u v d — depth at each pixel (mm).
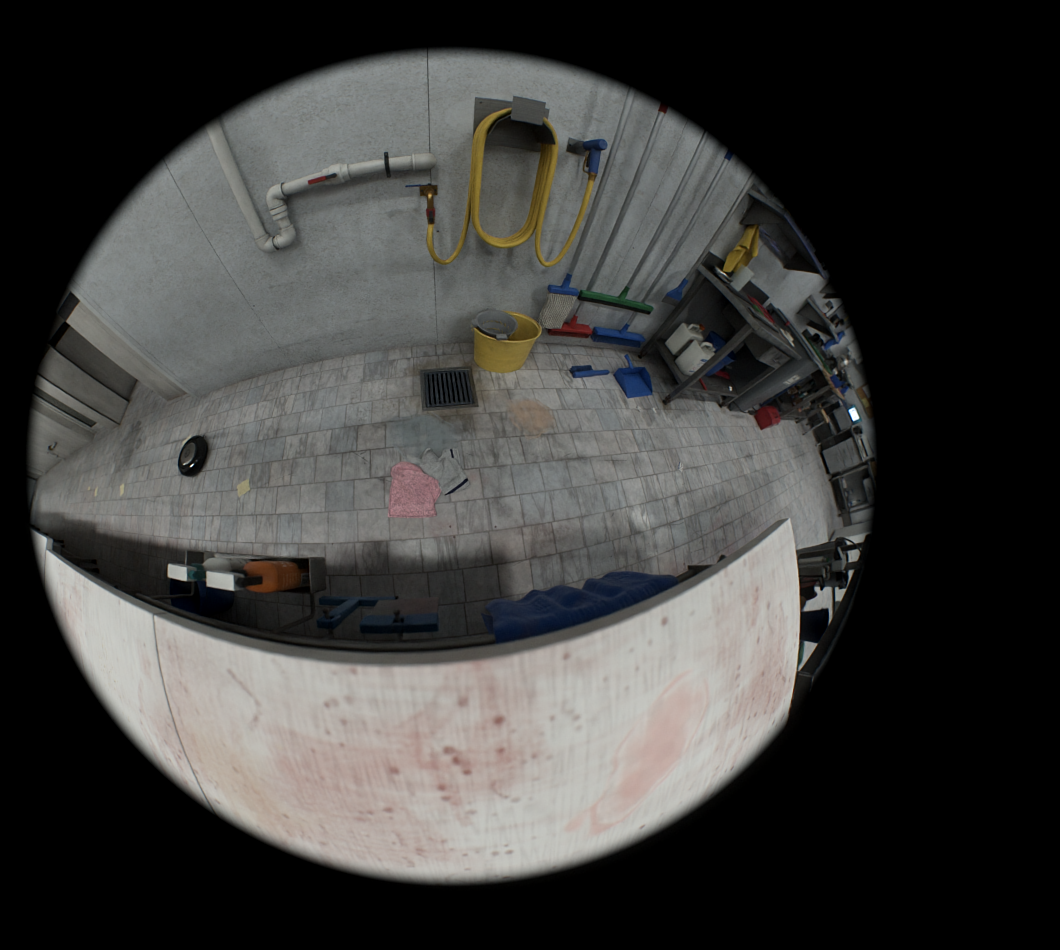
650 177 364
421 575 950
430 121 296
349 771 108
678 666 140
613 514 1040
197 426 1203
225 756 85
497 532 1016
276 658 149
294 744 114
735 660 127
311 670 149
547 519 1035
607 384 1323
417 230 716
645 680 140
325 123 234
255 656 147
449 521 1031
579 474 1111
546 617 290
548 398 1263
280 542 973
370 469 1108
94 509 898
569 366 1359
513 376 1311
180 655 129
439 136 353
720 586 167
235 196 332
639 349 1432
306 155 323
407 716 138
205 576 277
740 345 1157
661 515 1033
